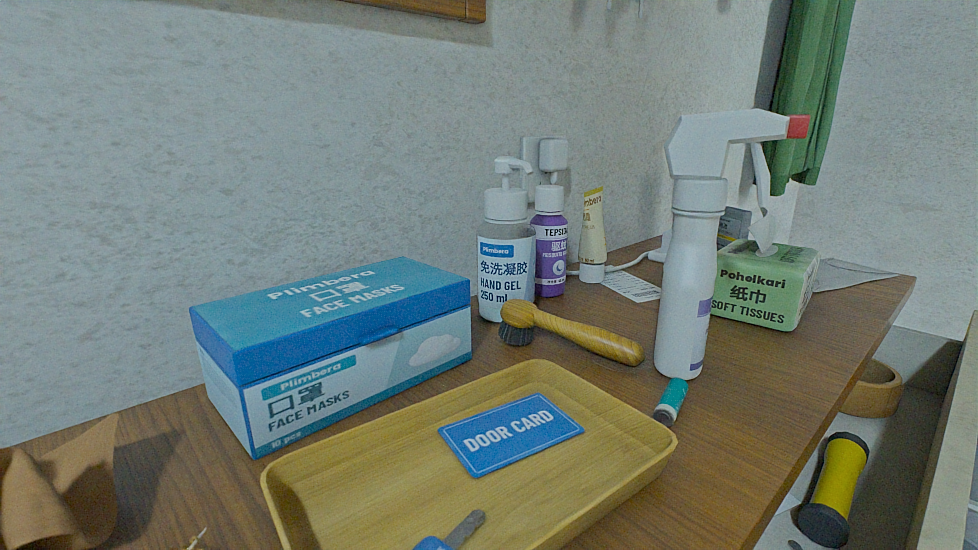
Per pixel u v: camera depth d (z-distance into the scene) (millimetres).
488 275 468
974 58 1113
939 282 1244
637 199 801
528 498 258
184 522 247
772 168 1041
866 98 1273
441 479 271
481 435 306
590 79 644
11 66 278
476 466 279
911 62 1193
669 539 236
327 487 266
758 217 1245
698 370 377
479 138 534
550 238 529
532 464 283
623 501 253
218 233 374
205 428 322
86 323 330
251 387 279
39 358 317
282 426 298
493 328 475
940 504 288
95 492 243
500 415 327
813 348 431
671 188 876
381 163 457
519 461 286
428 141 488
